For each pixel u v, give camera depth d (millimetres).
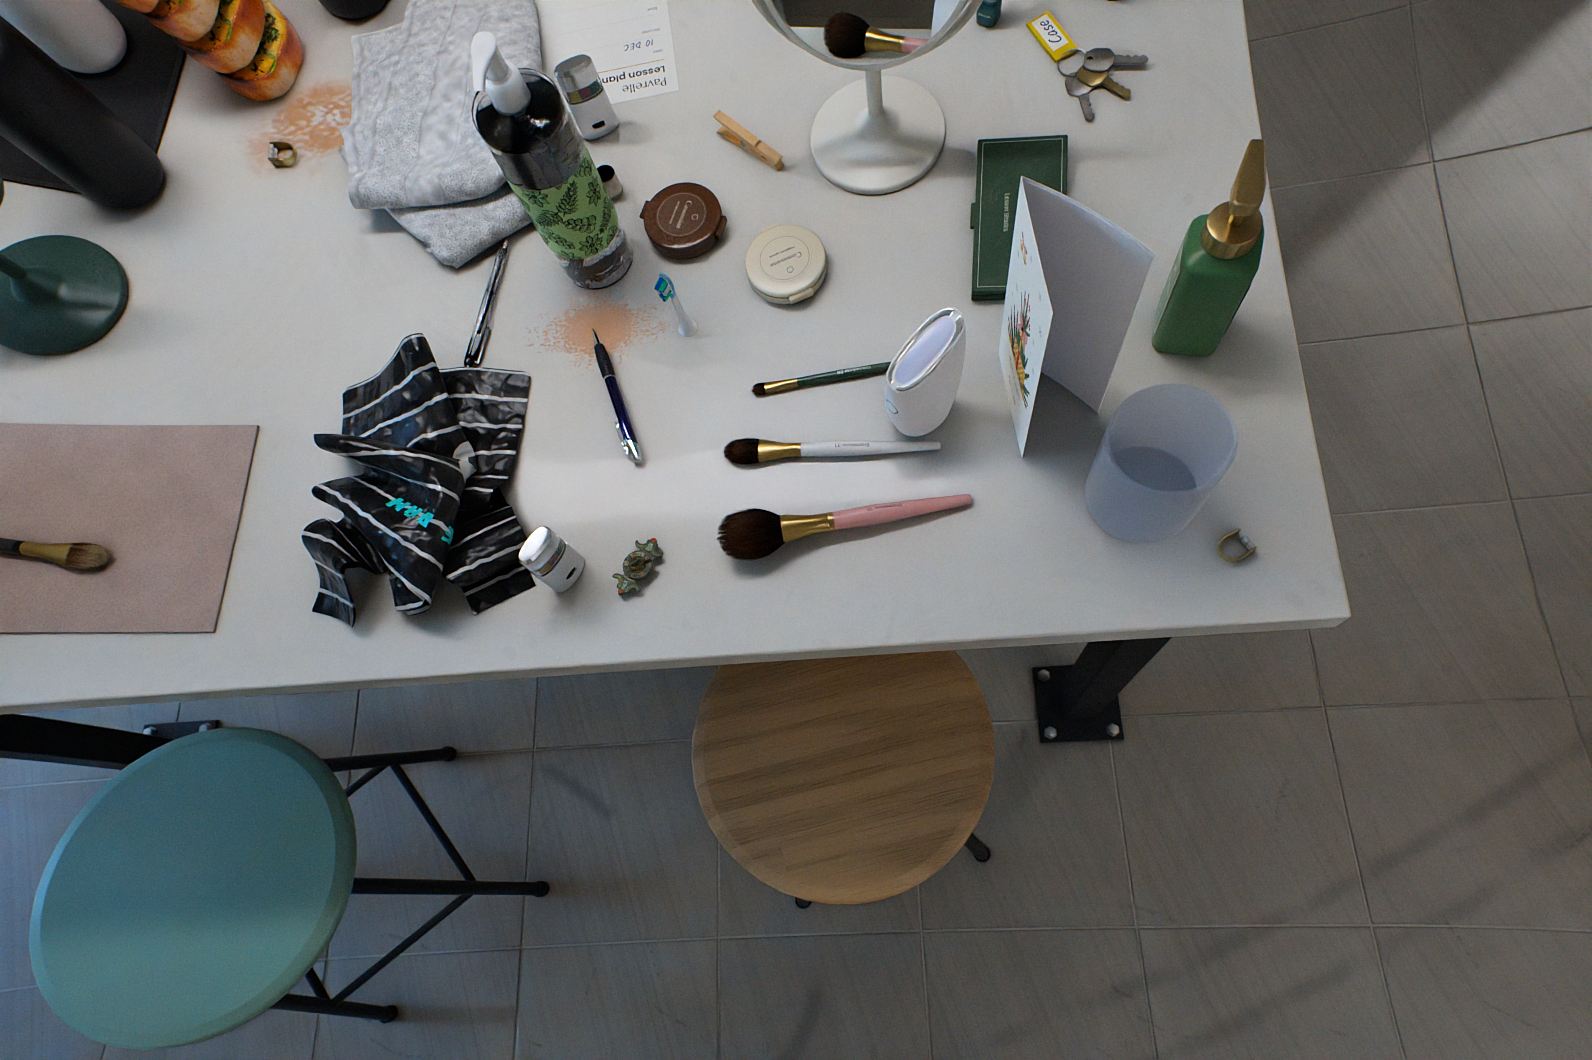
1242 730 1416
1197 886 1364
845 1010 1373
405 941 1310
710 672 1538
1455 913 1321
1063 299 680
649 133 896
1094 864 1387
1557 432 1486
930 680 1025
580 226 778
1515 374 1518
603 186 785
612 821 1489
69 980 1047
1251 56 1735
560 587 768
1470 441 1497
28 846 1592
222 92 963
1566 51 1656
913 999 1366
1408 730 1390
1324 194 1644
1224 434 748
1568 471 1468
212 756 1100
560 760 1527
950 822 981
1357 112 1678
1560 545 1439
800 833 997
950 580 741
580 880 1470
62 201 944
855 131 850
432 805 1531
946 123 860
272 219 917
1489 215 1596
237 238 915
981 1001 1355
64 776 1619
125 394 880
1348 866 1350
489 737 1552
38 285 890
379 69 927
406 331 867
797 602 751
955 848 976
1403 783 1372
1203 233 665
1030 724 1453
